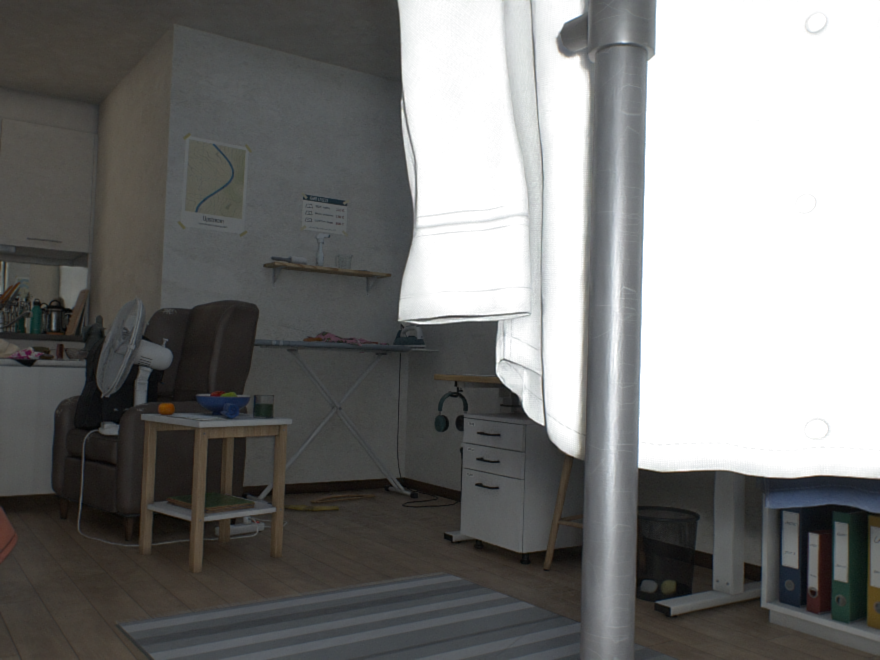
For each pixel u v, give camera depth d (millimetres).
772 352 446
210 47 4597
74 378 4122
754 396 445
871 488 630
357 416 5078
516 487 3261
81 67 5221
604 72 382
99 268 5720
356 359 5081
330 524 3955
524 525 3243
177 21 4455
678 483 3472
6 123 5647
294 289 4857
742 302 453
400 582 2925
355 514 4237
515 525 3254
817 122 451
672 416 450
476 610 2620
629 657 369
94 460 3657
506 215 485
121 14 4387
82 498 3674
